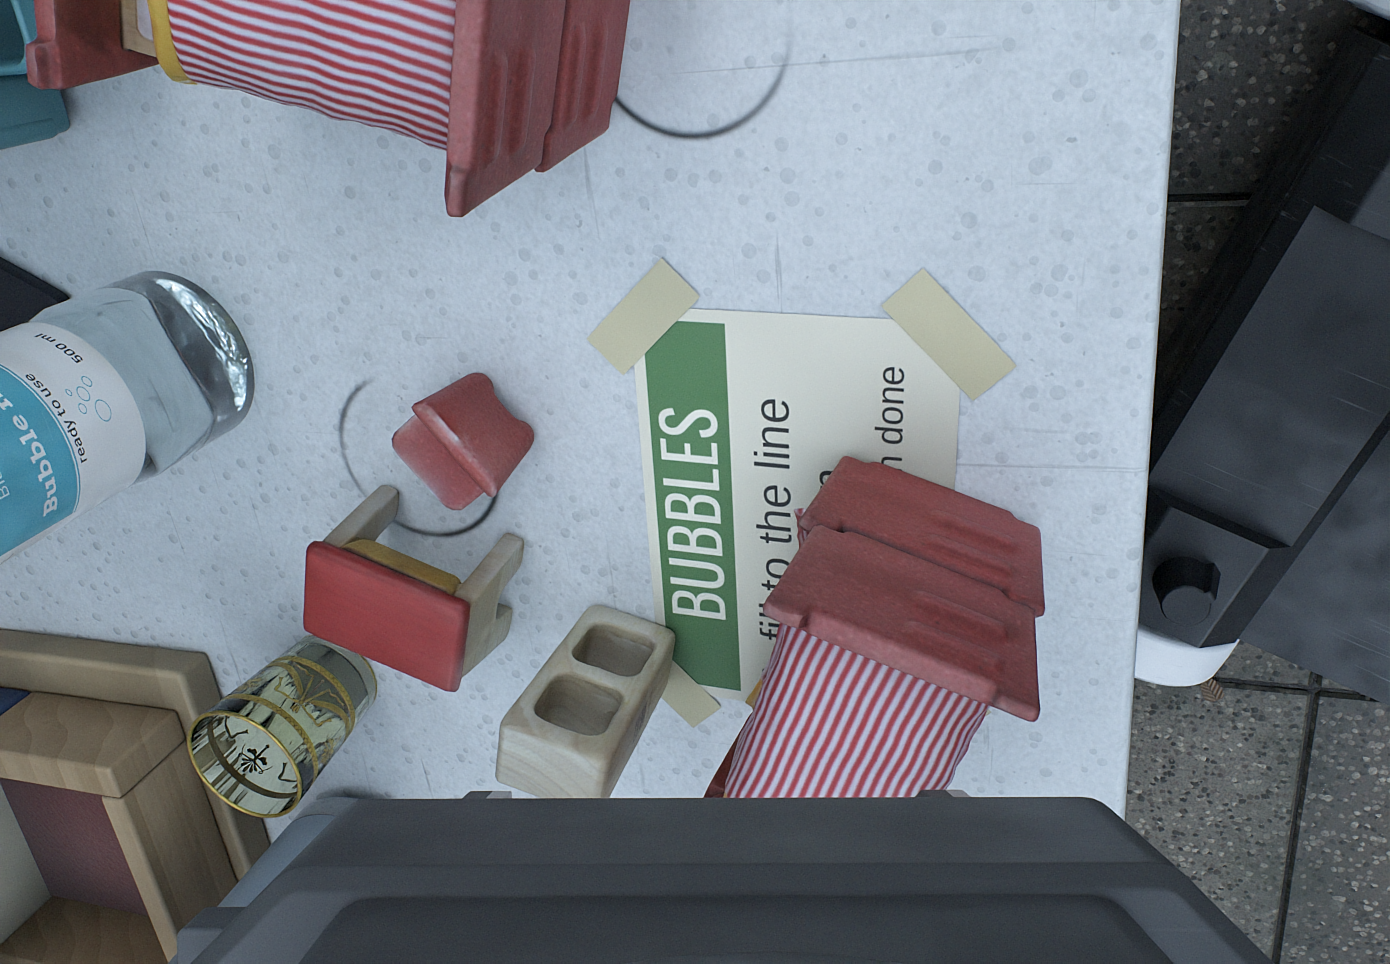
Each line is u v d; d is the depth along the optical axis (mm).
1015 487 350
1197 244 1000
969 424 346
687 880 114
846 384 352
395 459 420
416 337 394
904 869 115
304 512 446
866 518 328
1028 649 292
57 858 570
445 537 429
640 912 109
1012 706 273
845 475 346
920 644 282
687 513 390
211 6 270
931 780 311
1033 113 303
